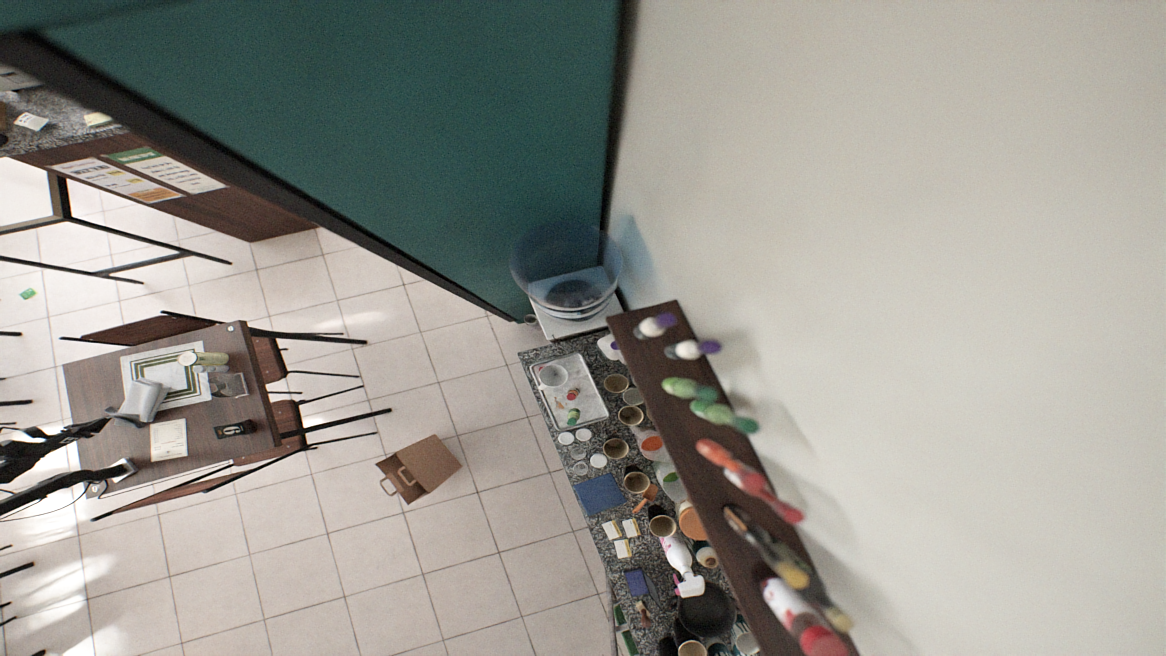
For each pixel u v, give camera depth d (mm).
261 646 1663
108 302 2001
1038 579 195
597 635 1684
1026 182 133
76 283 2022
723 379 540
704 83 286
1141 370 125
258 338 1513
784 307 312
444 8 280
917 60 148
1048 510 175
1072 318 137
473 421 1884
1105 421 140
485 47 320
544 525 1782
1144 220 111
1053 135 122
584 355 1065
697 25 265
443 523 1779
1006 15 120
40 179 1387
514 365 1948
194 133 337
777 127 234
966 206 154
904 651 368
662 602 931
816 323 281
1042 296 142
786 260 283
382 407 1895
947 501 232
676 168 394
